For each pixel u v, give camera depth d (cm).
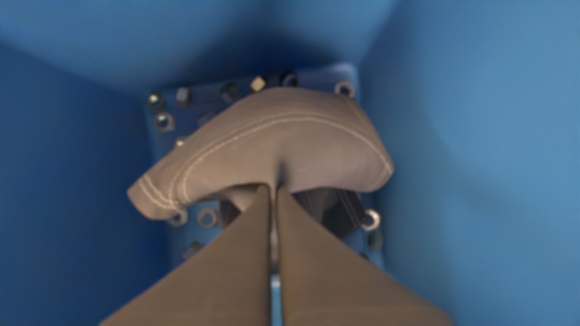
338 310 6.4
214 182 14.7
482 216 17.3
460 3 16.3
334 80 38.9
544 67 11.9
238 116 20.1
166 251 38.8
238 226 9.9
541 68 12.1
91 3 20.4
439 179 21.7
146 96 38.8
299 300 6.7
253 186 16.2
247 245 8.8
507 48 13.6
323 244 8.9
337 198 36.0
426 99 21.8
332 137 17.9
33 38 22.8
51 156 23.7
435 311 6.4
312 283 7.2
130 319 6.1
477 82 16.0
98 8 21.0
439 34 18.8
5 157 20.1
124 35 24.9
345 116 23.7
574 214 11.6
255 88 37.0
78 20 21.9
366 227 37.4
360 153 19.7
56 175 24.0
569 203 11.8
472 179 17.8
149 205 18.6
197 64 32.8
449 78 18.5
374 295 6.8
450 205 20.7
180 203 17.1
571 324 12.4
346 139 19.1
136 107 37.0
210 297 6.7
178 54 29.8
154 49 28.0
